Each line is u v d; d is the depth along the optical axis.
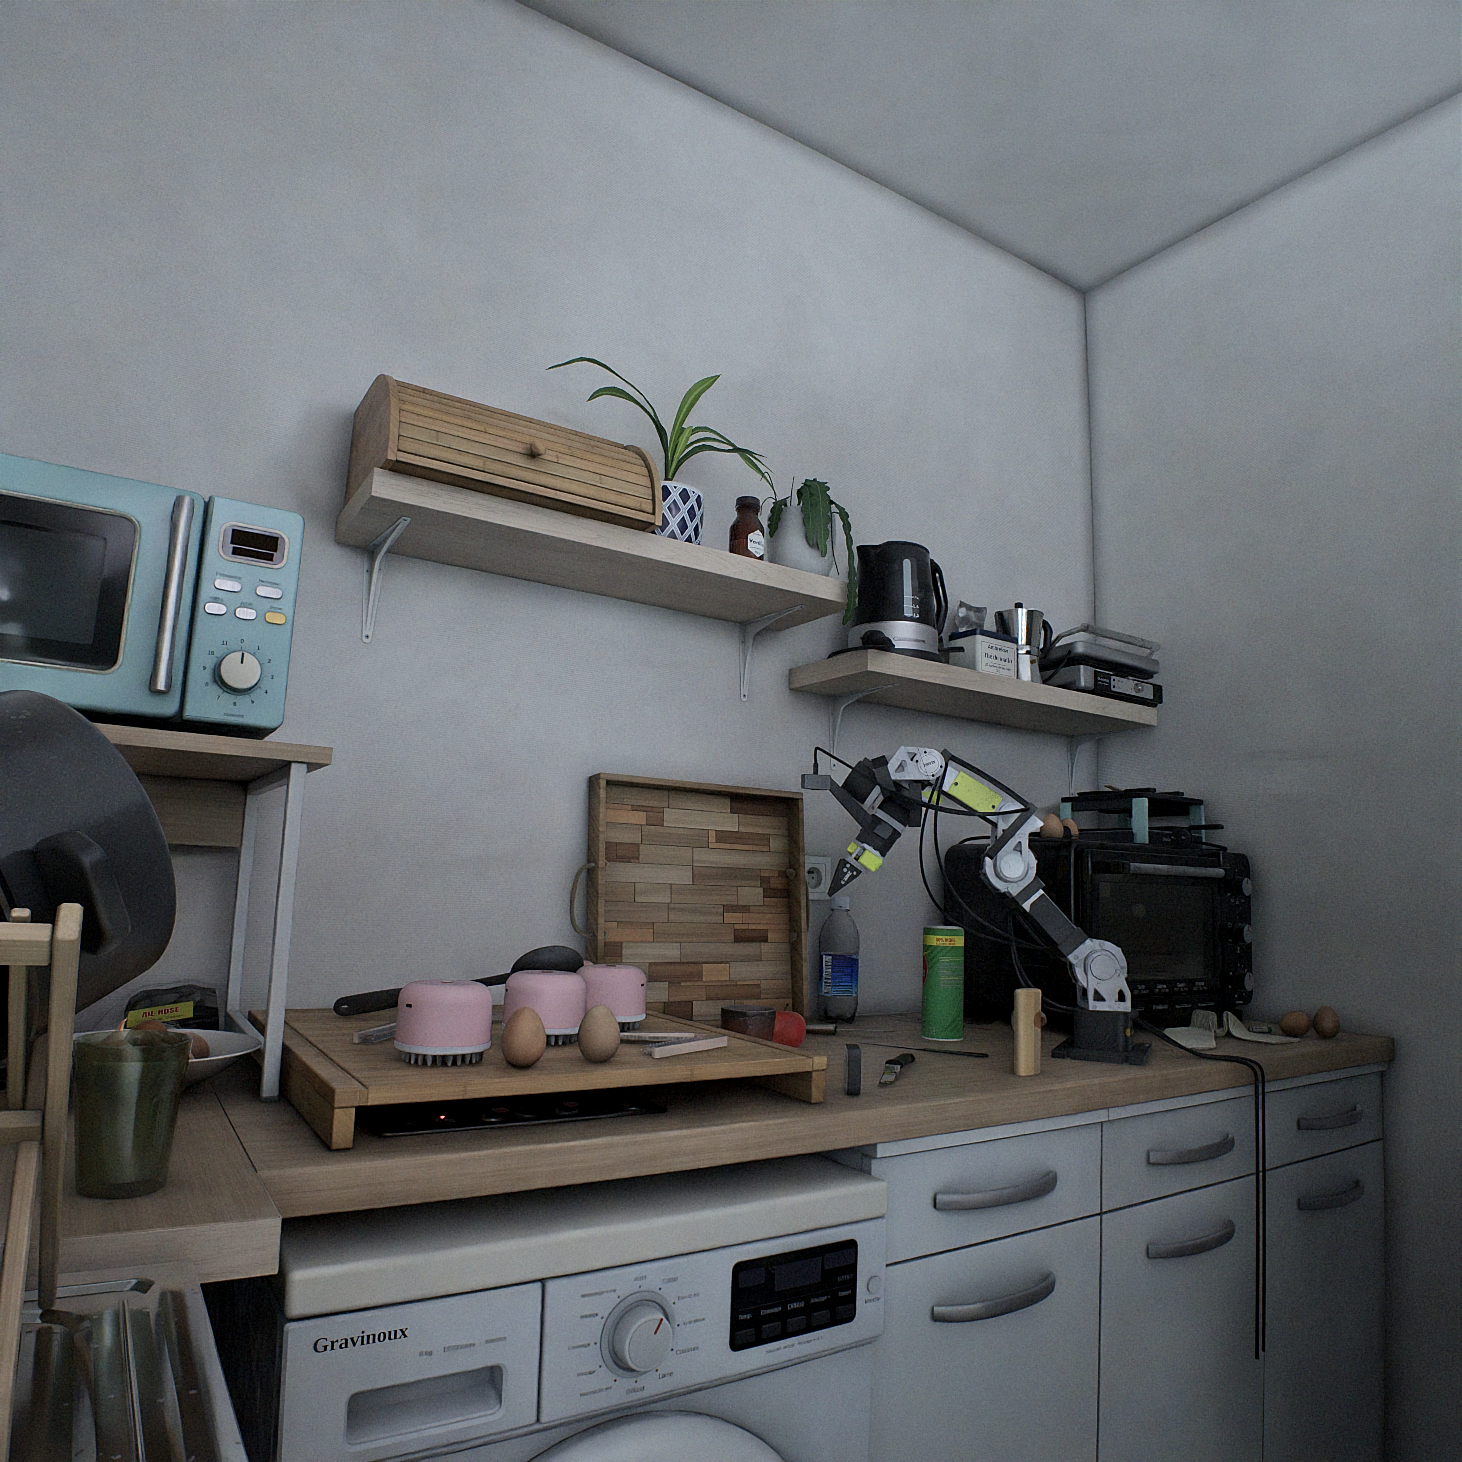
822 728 1.897
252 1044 1.043
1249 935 1.892
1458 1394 1.552
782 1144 1.004
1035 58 1.779
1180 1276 1.352
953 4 1.673
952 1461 1.101
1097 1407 1.242
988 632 1.871
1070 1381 1.215
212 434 1.367
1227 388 2.140
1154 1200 1.340
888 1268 1.079
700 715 1.753
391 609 1.480
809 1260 0.977
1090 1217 1.264
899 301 2.135
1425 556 1.764
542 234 1.681
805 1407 0.980
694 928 1.667
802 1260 0.974
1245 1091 1.459
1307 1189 1.548
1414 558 1.780
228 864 1.324
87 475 0.951
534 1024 0.951
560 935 1.571
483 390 1.595
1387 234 1.870
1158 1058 1.456
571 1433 0.849
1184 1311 1.350
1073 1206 1.247
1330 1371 1.543
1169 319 2.283
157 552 0.979
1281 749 1.958
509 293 1.637
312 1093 0.888
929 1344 1.099
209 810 1.275
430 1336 0.779
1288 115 1.868
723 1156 0.966
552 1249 0.839
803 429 1.949
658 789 1.682
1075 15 1.679
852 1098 1.120
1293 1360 1.487
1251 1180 1.465
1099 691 2.011
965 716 2.075
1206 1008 1.833
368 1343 0.753
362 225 1.512
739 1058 1.054
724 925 1.700
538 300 1.664
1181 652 2.172
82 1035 1.025
